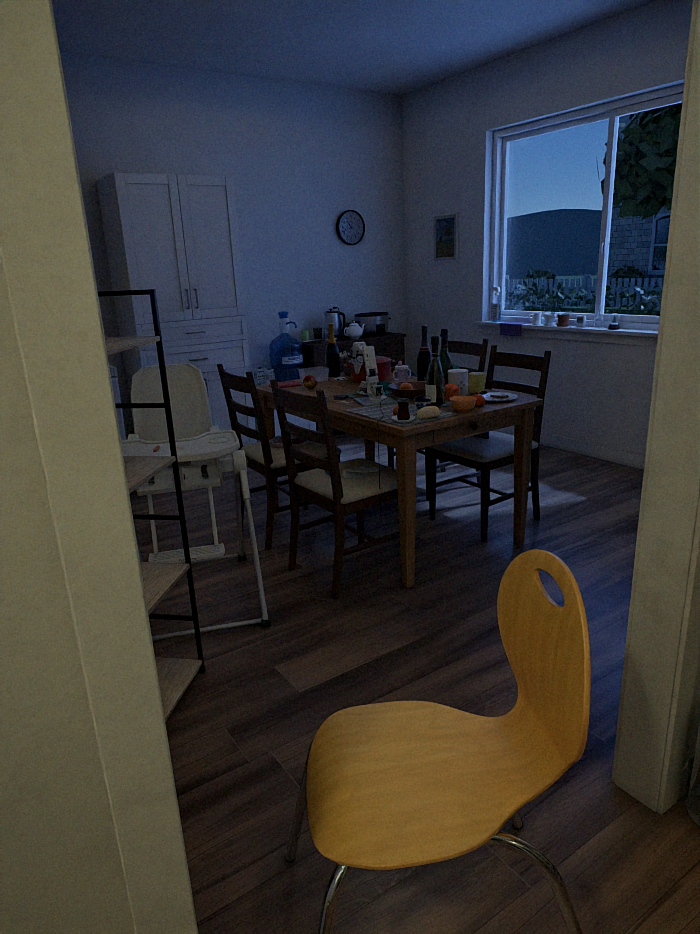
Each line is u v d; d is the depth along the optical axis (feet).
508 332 16.298
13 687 2.205
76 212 1.934
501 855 5.187
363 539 11.015
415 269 18.932
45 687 2.268
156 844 2.634
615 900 4.785
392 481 9.402
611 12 12.443
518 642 4.275
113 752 2.426
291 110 16.209
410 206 18.550
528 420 10.043
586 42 13.207
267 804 5.786
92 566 2.214
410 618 8.684
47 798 2.369
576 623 3.473
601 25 12.878
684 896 4.791
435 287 18.390
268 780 6.056
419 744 4.317
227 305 14.948
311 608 9.055
